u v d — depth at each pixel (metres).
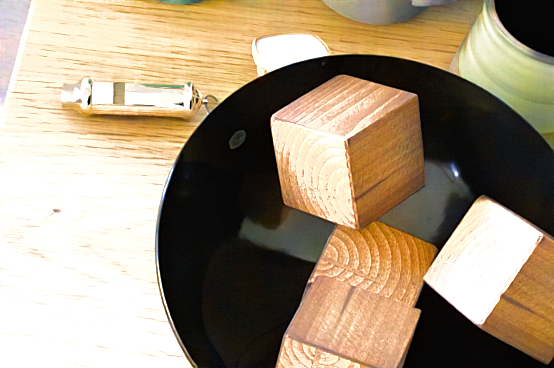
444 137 0.706
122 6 0.814
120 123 0.765
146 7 0.816
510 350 0.671
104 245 0.719
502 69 0.707
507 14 0.755
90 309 0.697
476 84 0.684
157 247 0.633
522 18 0.764
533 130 0.677
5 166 0.741
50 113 0.764
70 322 0.691
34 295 0.698
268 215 0.704
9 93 0.770
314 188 0.659
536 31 0.773
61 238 0.719
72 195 0.735
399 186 0.664
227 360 0.653
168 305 0.626
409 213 0.719
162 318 0.698
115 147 0.756
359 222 0.650
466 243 0.641
